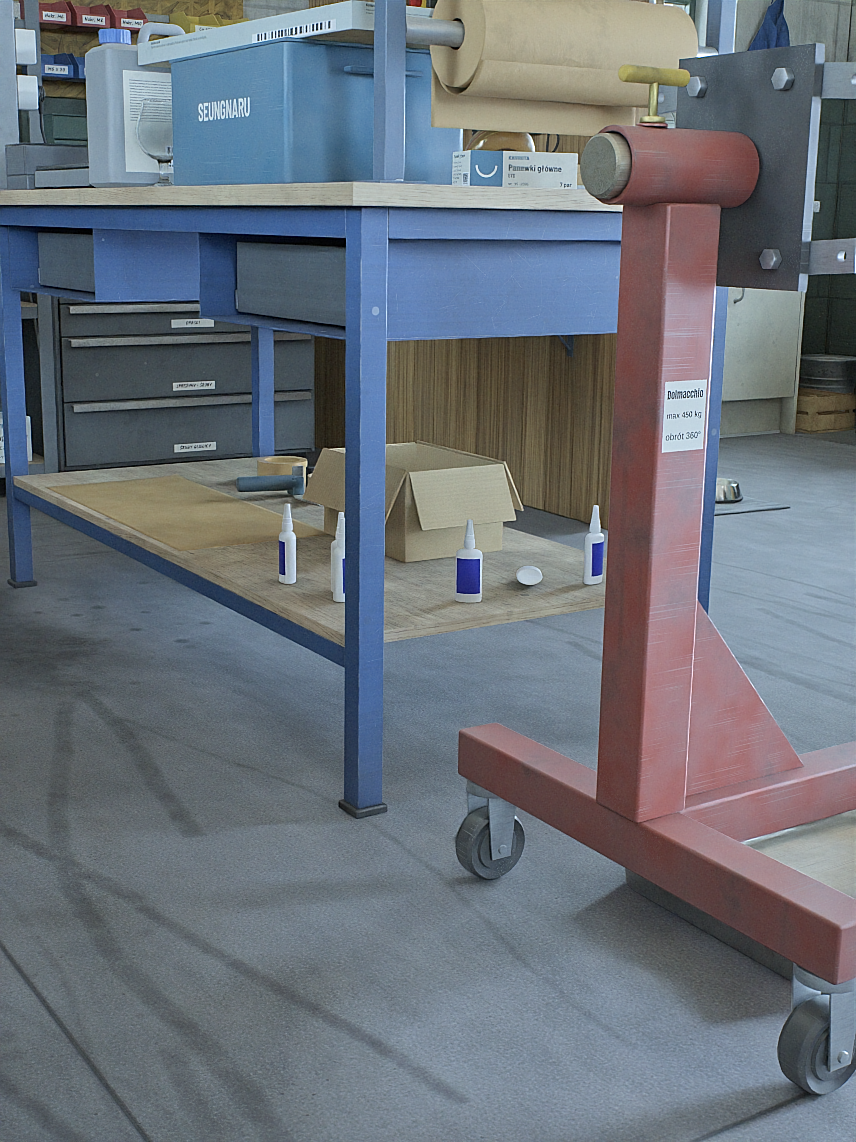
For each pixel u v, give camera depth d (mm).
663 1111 1382
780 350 5748
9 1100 1383
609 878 1872
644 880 1808
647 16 2006
